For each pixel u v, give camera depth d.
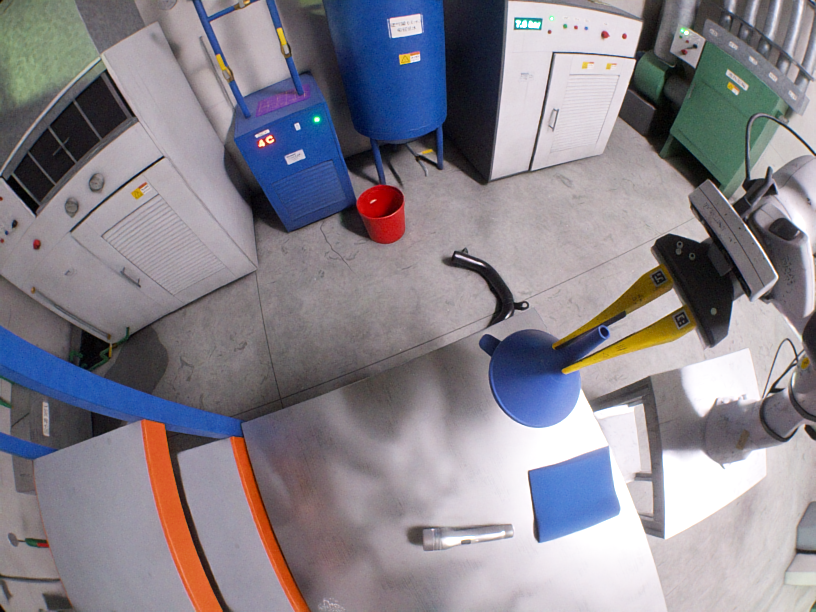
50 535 0.205
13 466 0.589
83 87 0.469
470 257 1.619
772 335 1.258
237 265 1.611
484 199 1.920
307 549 0.474
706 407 0.490
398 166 2.126
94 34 0.366
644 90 1.894
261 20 1.106
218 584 0.414
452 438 0.561
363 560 0.462
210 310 1.740
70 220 0.818
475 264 1.623
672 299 1.499
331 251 1.837
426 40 1.103
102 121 0.643
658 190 1.893
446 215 1.882
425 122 1.524
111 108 0.631
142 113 0.731
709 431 0.453
